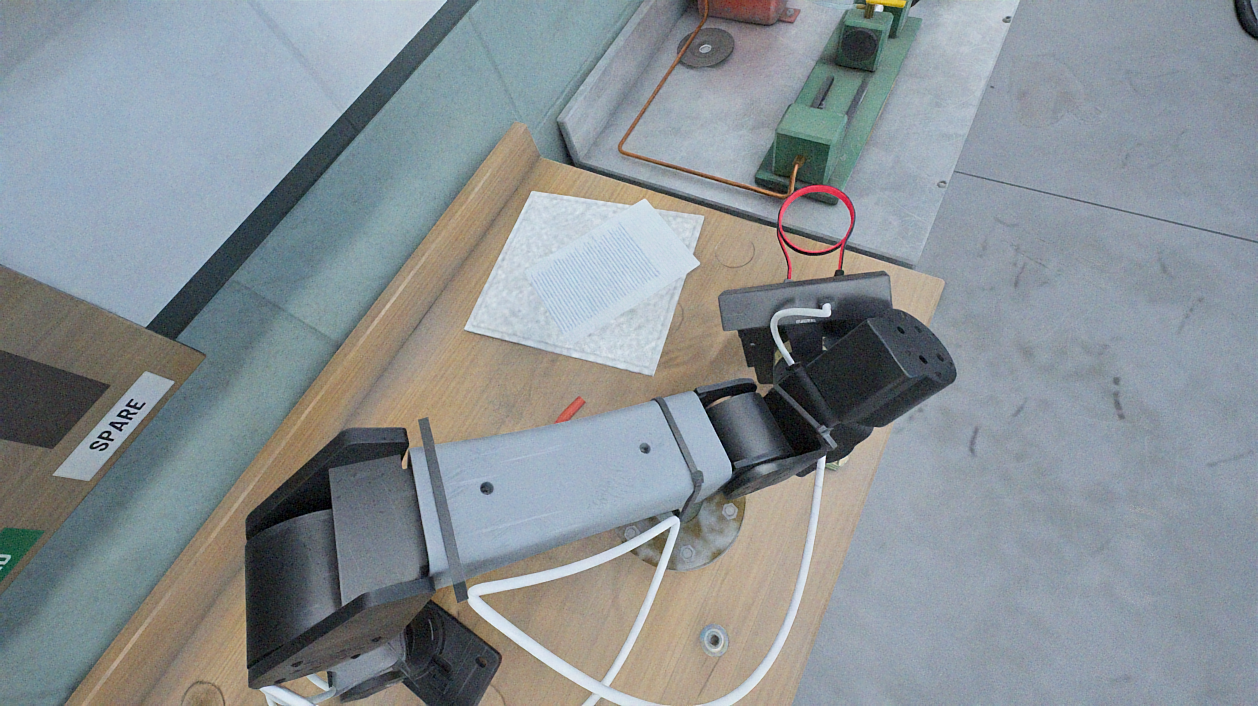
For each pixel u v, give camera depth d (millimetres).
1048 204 1635
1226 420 1295
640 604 552
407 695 555
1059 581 1218
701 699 506
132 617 577
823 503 561
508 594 581
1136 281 1483
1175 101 1710
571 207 804
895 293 650
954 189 1721
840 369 338
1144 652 1136
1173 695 1098
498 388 696
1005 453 1355
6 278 401
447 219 751
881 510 1351
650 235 753
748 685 284
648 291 712
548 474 271
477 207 782
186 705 593
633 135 991
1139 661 1131
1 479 441
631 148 977
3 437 432
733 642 522
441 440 678
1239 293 1418
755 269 702
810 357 411
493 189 798
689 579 553
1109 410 1353
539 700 531
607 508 272
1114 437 1325
